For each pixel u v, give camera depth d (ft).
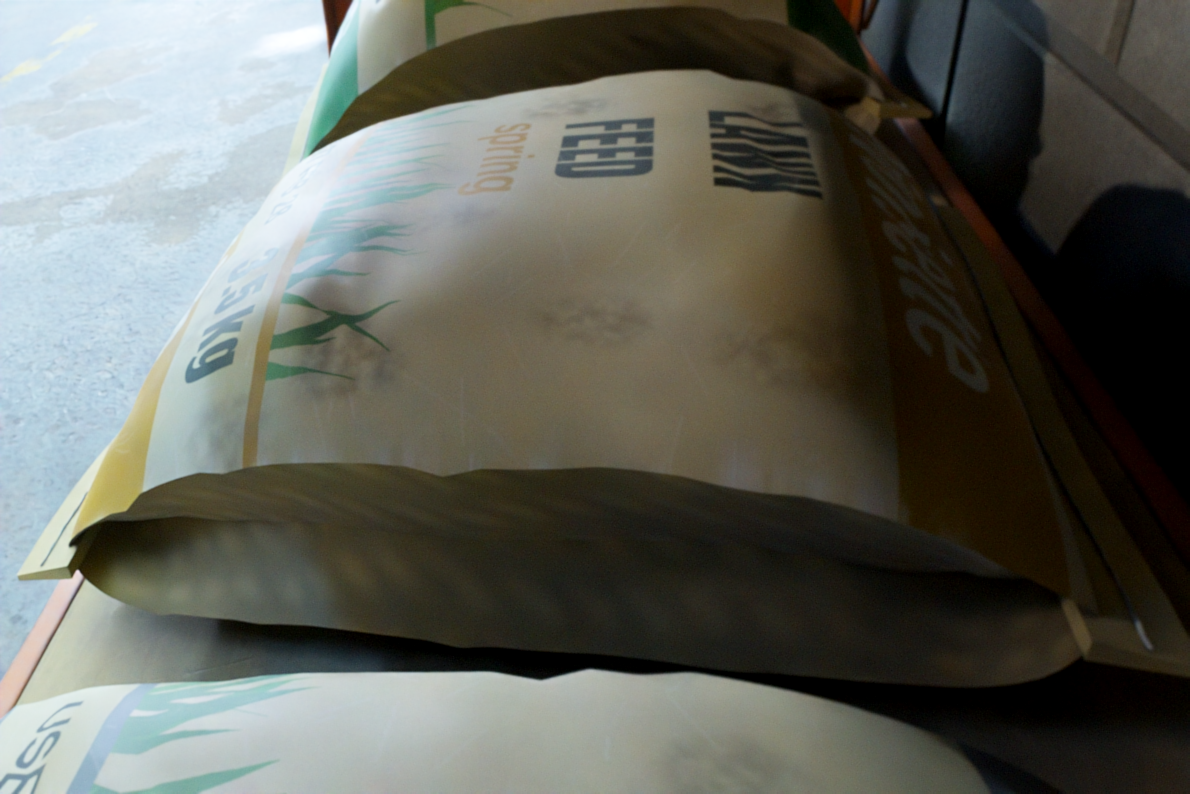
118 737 0.726
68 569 1.194
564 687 0.695
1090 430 1.243
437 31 1.770
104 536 1.263
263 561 1.161
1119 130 1.443
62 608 1.375
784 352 0.878
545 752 0.627
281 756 0.651
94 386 2.844
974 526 0.835
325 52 5.236
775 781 0.607
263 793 0.626
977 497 0.849
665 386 0.888
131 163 4.408
